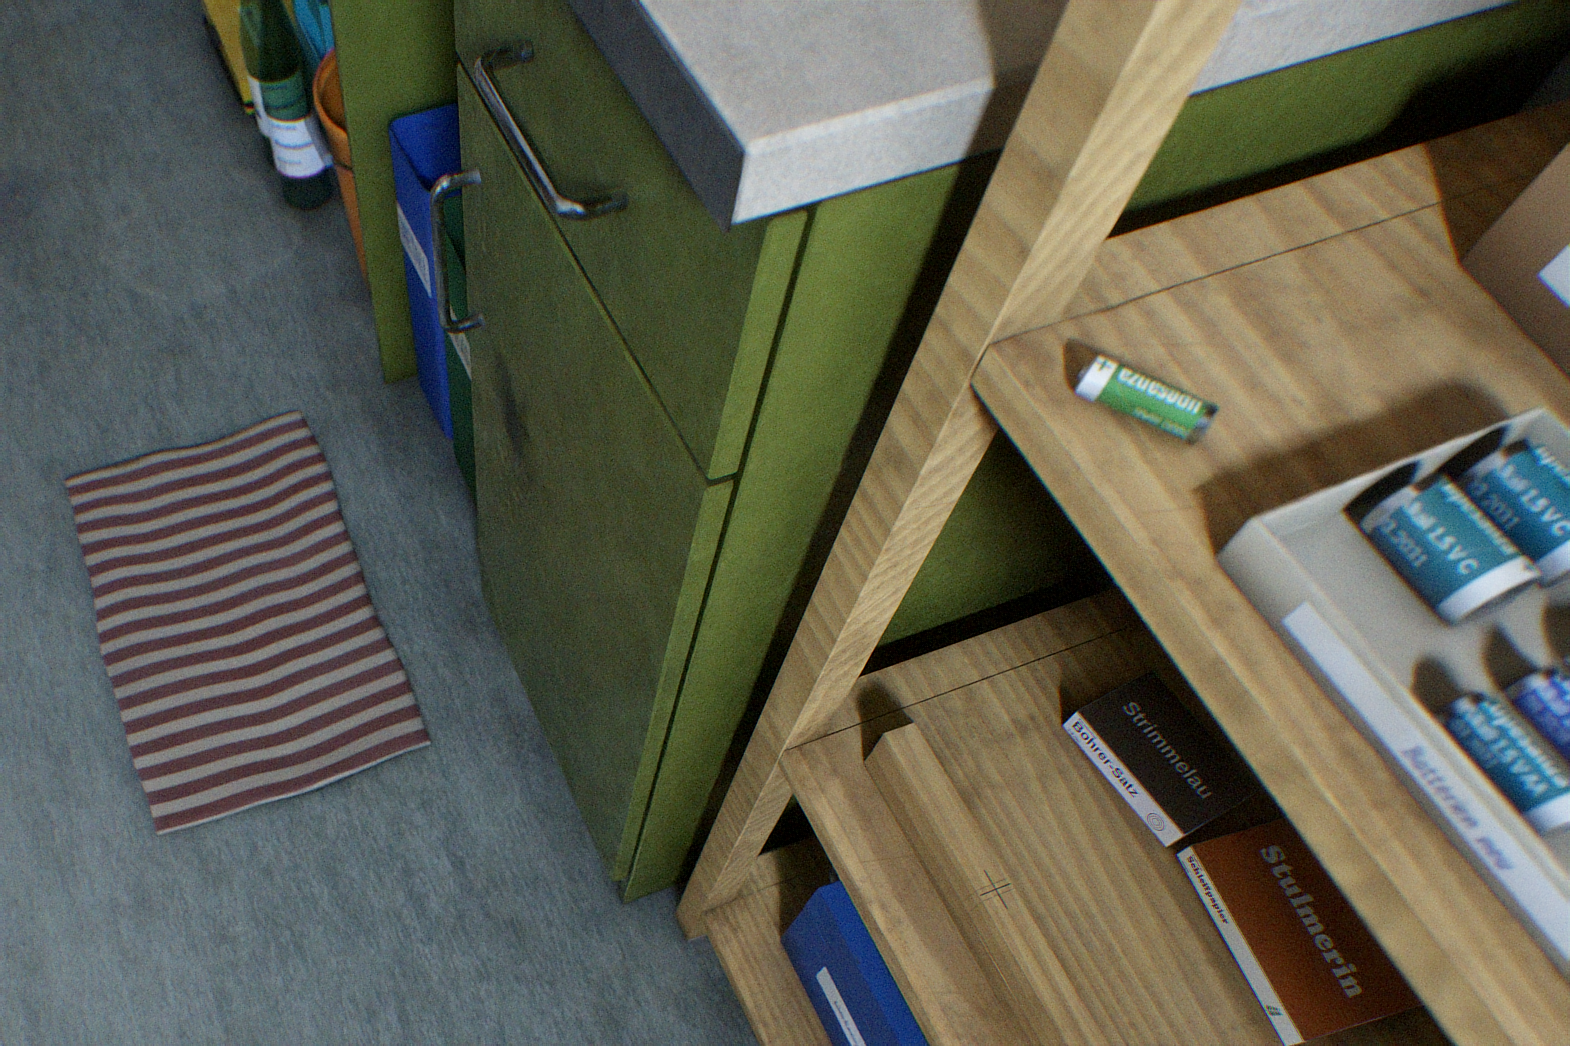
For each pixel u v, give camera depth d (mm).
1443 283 428
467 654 1301
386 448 1424
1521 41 471
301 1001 1138
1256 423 401
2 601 1336
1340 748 349
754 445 528
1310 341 417
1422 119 494
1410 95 476
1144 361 413
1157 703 730
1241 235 441
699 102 387
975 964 684
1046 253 383
